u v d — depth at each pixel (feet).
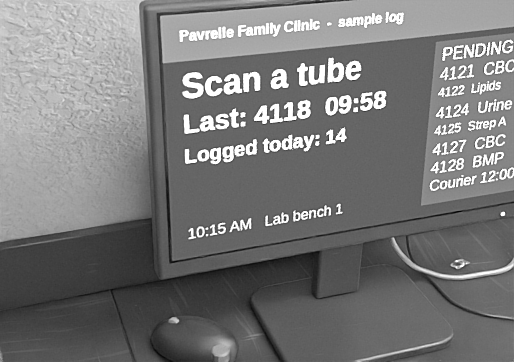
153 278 3.684
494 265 3.901
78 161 3.365
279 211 3.078
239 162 2.941
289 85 2.893
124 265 3.600
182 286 3.671
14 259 3.403
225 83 2.807
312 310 3.494
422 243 4.037
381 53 2.973
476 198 3.381
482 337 3.453
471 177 3.331
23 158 3.280
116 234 3.514
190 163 2.875
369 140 3.096
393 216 3.271
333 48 2.898
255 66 2.821
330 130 3.021
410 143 3.166
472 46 3.095
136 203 3.548
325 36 2.870
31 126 3.231
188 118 2.808
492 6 3.059
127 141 3.399
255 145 2.937
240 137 2.904
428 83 3.090
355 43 2.921
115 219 3.548
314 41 2.863
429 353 3.353
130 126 3.373
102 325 3.430
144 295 3.608
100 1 3.101
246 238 3.072
